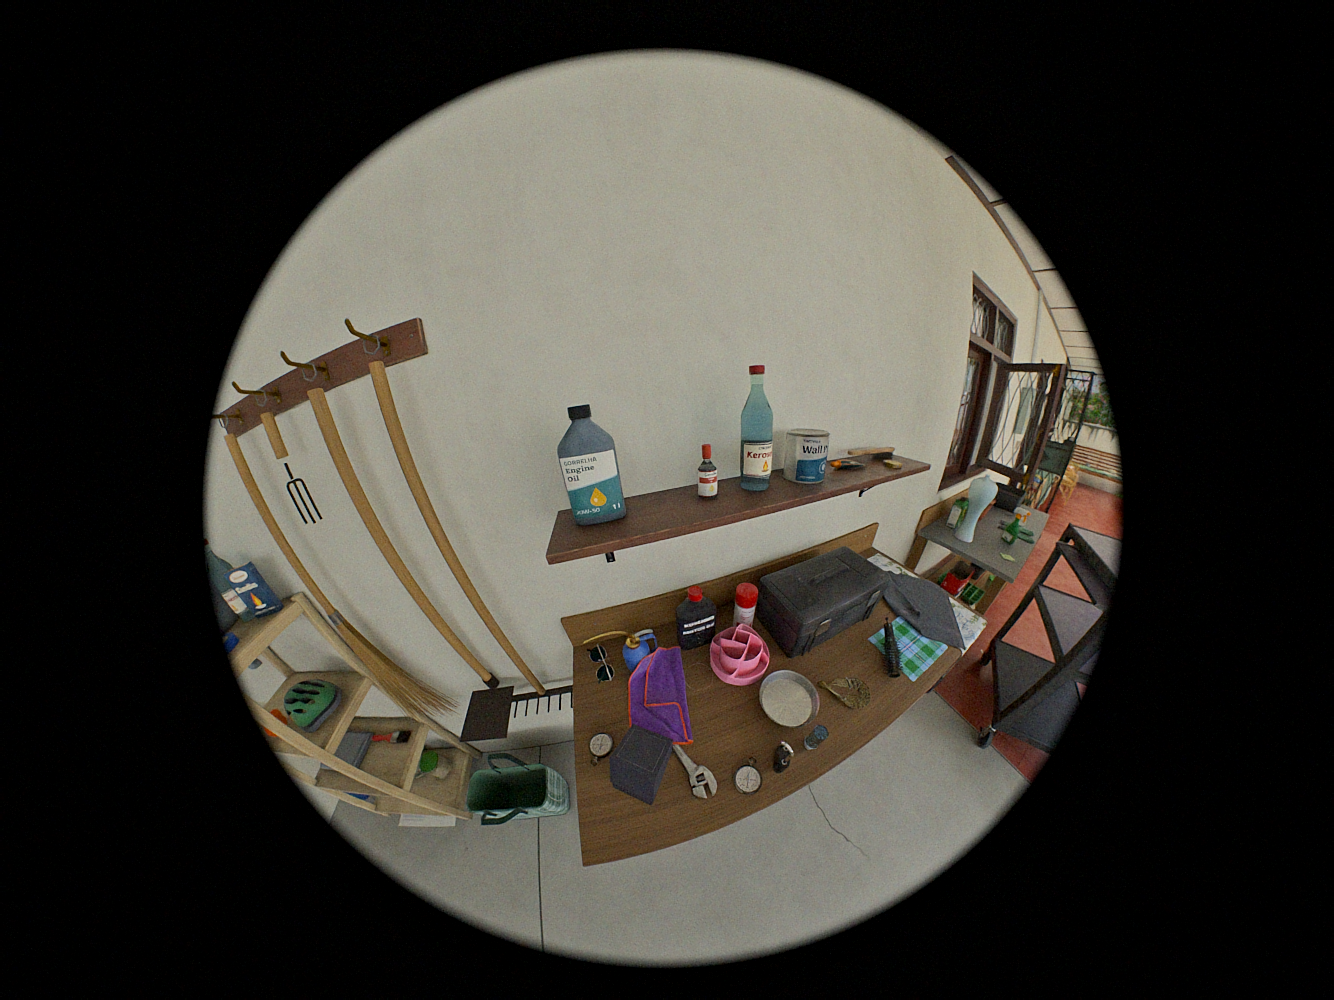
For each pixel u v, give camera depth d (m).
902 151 0.331
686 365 0.519
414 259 0.279
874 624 0.658
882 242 0.477
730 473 0.662
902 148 0.325
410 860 0.409
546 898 0.424
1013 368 0.928
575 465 0.430
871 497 0.900
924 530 1.142
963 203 0.435
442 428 0.428
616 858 0.263
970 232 0.502
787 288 0.493
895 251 0.497
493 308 0.371
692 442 0.597
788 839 0.584
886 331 0.610
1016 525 0.819
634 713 0.536
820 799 0.692
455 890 0.369
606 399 0.505
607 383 0.493
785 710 0.489
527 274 0.362
